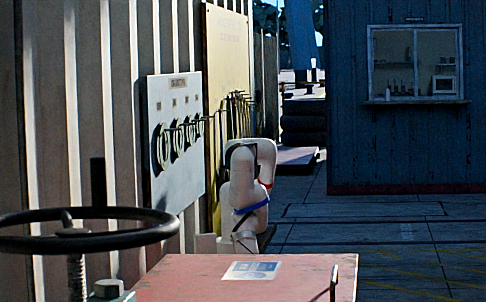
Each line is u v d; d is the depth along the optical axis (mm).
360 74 9891
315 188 10640
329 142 9991
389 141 9924
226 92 3983
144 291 2052
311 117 15682
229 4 4350
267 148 3134
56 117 1925
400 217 8512
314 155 13250
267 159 3149
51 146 1915
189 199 3147
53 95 1915
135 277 2529
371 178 9987
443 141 9852
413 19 9748
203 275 2199
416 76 9836
